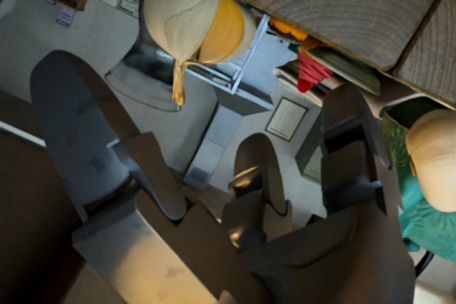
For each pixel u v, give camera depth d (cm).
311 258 15.7
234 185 26.0
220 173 586.8
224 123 539.7
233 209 23.6
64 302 305.8
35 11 532.8
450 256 39.6
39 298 267.4
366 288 14.2
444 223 37.8
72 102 12.9
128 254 12.7
